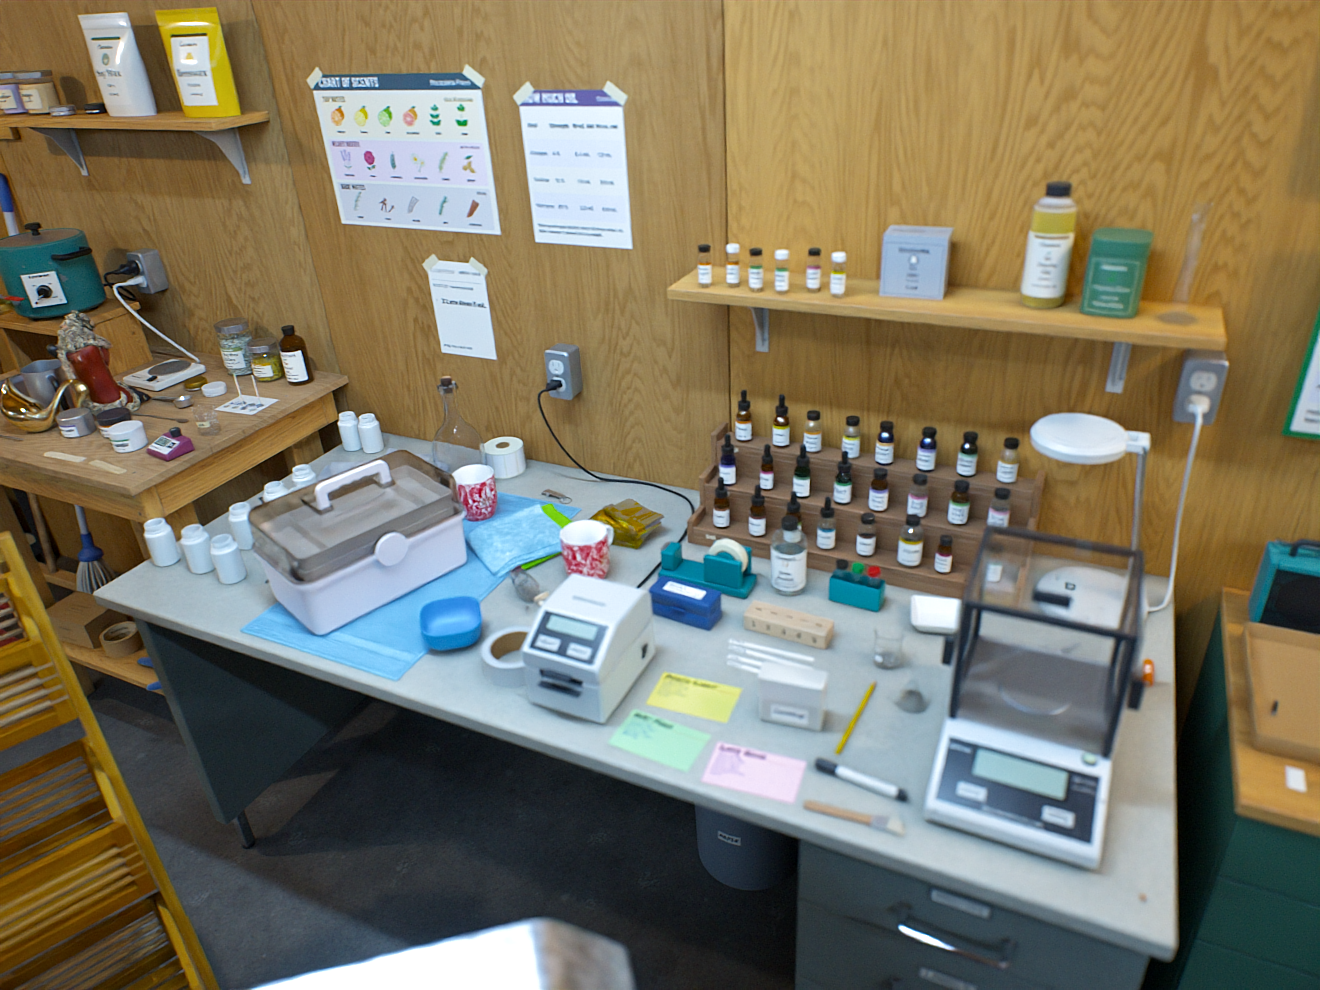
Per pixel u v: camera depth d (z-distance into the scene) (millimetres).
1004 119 1374
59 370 2062
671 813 2147
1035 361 1517
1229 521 1500
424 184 1880
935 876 1105
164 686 1858
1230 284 1346
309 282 2149
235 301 2289
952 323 1396
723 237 1653
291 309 2216
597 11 1564
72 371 2011
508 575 1690
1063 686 1241
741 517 1752
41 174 2386
